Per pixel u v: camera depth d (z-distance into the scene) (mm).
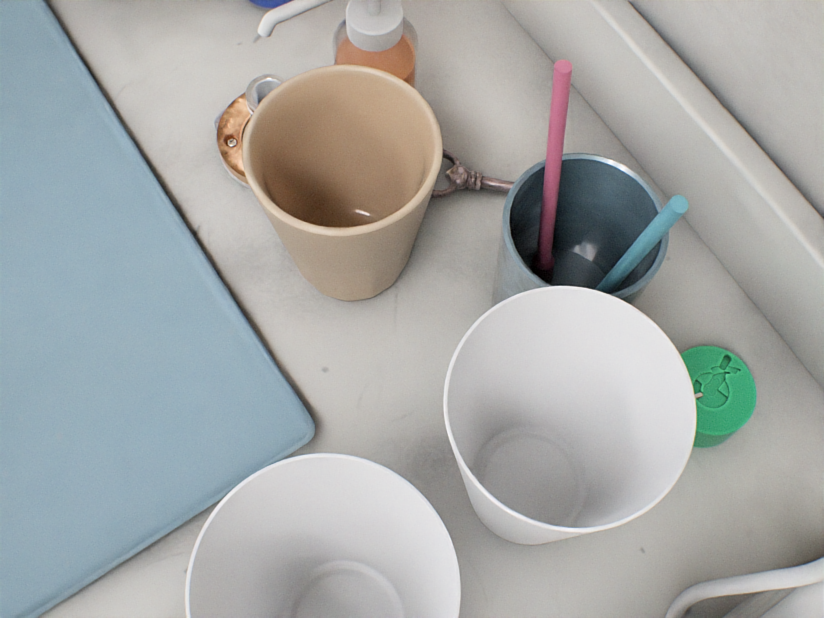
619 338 363
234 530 329
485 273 483
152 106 520
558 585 420
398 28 435
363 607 410
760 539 431
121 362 453
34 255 475
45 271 471
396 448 444
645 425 371
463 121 522
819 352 448
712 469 444
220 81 528
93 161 499
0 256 474
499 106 527
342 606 410
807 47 385
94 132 507
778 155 438
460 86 532
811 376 466
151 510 423
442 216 496
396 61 464
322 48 540
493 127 521
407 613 401
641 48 459
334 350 463
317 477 334
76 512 422
